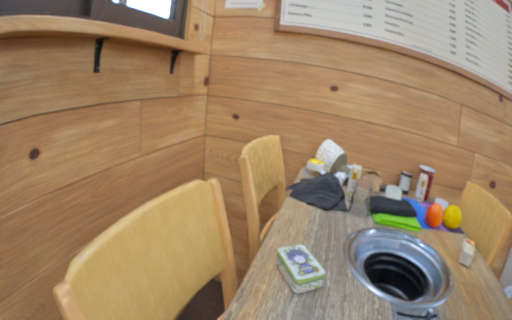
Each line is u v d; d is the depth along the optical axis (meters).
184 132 1.156
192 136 1.233
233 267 0.580
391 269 0.641
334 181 0.897
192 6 1.019
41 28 0.334
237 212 1.383
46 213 0.474
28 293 0.381
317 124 1.168
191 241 0.481
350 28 1.024
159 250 0.396
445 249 0.579
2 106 0.301
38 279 0.428
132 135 0.814
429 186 0.926
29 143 0.404
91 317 0.220
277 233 0.635
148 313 0.339
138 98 0.815
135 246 0.342
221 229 0.559
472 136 0.908
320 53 1.103
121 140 0.762
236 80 1.252
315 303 0.417
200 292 1.394
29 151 0.407
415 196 0.928
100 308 0.242
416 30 0.918
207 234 0.527
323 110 1.147
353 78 1.077
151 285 0.361
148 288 0.353
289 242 0.602
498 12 0.687
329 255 0.562
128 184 0.823
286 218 0.716
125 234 0.325
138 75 0.792
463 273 0.461
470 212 0.785
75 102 0.546
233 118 1.293
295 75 1.159
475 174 0.928
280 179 1.144
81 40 0.519
